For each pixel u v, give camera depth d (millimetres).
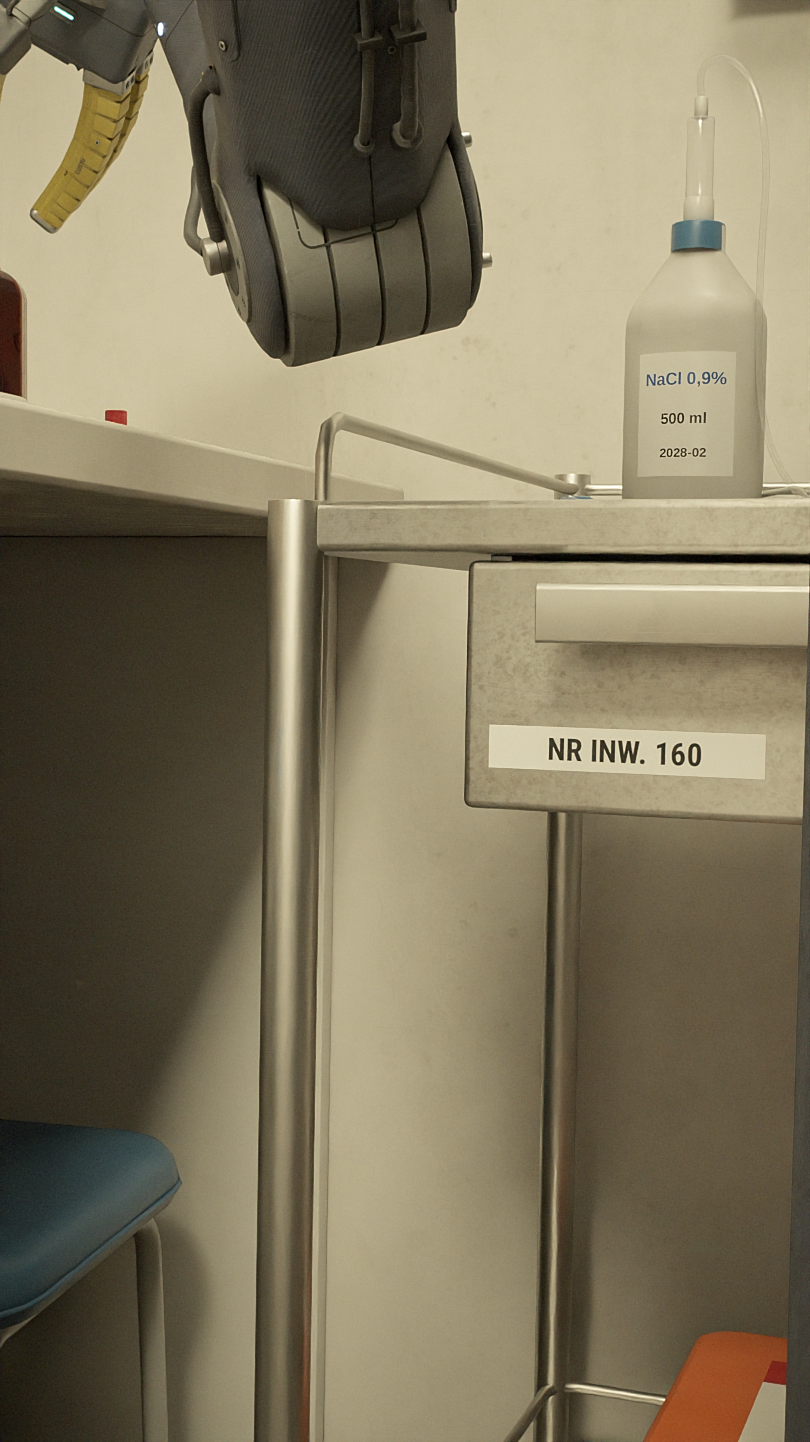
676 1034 1337
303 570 803
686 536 752
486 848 1379
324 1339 1433
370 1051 1416
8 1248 1078
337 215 725
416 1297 1412
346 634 1410
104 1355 1480
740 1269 1328
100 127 1075
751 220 1297
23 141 1486
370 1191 1421
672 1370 1347
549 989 1264
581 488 1246
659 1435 997
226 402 1436
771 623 714
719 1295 1334
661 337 1068
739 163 1298
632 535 760
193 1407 1455
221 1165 1439
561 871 1257
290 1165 815
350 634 1409
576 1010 1267
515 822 1371
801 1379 493
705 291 1062
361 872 1413
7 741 1488
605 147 1329
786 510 739
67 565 1464
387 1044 1411
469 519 783
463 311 778
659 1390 1351
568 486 1233
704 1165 1334
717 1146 1330
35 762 1480
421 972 1400
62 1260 1107
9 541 1480
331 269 741
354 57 678
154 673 1442
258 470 1141
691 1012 1332
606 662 771
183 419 1448
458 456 1012
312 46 671
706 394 1060
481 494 1370
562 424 1347
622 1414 1361
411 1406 1416
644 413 1076
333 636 1402
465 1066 1391
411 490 1388
